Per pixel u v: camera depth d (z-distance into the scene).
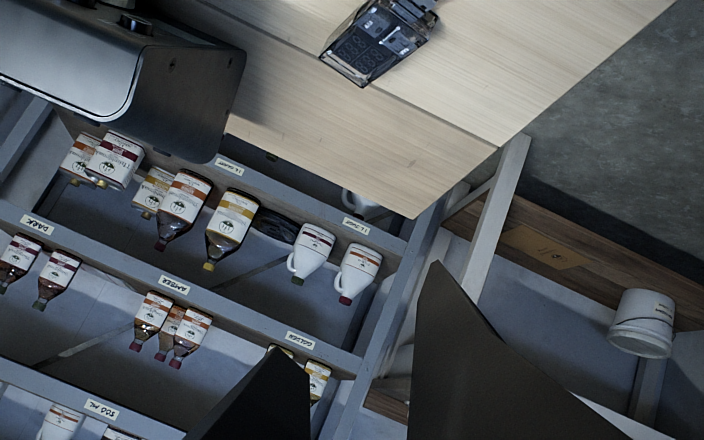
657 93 1.469
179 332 1.620
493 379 0.051
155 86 0.231
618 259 1.895
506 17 0.233
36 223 1.547
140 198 1.851
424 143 0.350
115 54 0.211
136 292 1.960
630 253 1.844
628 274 1.970
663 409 2.282
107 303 1.953
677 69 1.374
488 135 0.315
